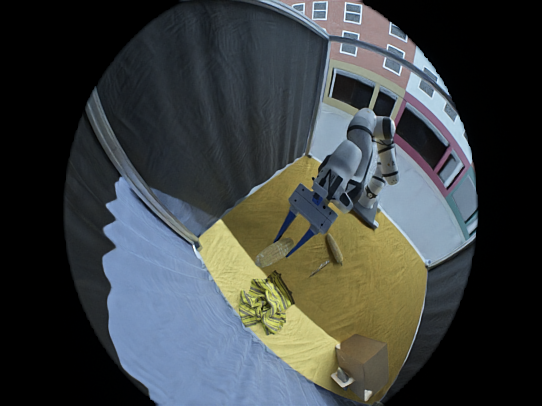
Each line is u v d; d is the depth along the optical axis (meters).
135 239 0.181
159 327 0.109
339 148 0.283
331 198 0.280
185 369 0.075
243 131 0.545
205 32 0.125
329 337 0.403
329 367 0.302
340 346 0.345
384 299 0.454
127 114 0.133
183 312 0.204
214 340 0.210
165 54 0.105
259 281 0.545
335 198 0.278
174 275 0.272
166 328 0.122
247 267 0.614
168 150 0.317
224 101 0.368
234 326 0.365
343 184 0.275
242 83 0.367
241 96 0.410
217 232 0.716
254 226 0.744
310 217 0.303
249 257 0.644
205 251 0.648
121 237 0.135
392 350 0.232
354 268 0.592
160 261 0.259
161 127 0.250
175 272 0.285
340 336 0.396
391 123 0.280
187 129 0.338
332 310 0.481
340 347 0.338
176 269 0.327
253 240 0.696
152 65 0.099
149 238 0.264
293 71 0.454
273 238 0.705
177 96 0.234
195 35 0.116
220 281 0.566
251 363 0.234
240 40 0.214
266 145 0.709
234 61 0.274
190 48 0.142
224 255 0.643
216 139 0.462
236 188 0.765
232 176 0.679
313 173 1.012
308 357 0.354
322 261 0.629
